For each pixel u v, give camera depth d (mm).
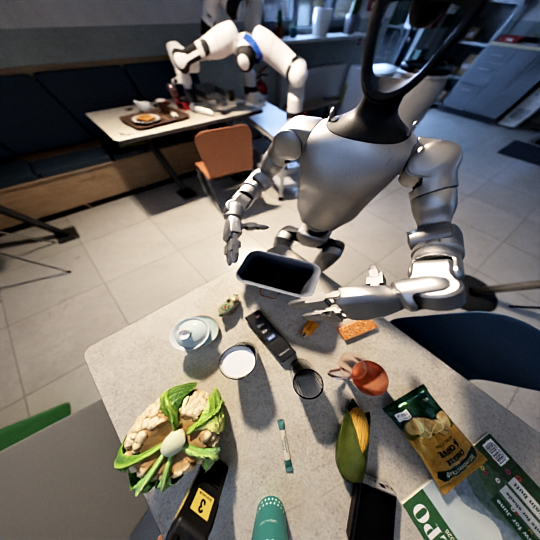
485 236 1584
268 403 373
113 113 1152
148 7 1127
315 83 2103
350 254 1437
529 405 935
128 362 406
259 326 432
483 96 2785
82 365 979
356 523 276
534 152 2458
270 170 422
